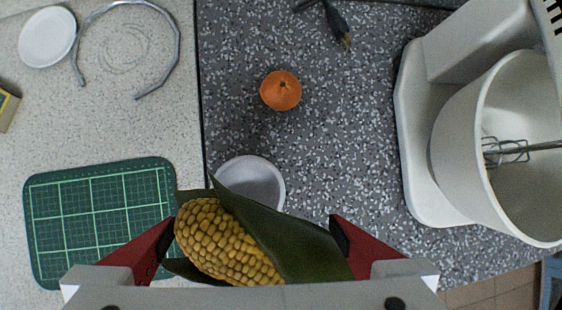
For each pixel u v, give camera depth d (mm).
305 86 422
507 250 429
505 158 381
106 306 70
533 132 352
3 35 382
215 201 150
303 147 412
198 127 400
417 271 98
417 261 105
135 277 103
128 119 391
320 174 410
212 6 421
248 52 419
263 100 393
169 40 409
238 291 82
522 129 363
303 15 434
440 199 391
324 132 417
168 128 395
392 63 441
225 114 406
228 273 135
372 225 410
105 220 371
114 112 390
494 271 422
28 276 351
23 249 355
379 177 419
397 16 452
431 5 455
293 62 424
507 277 1329
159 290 80
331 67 430
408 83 405
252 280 135
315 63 428
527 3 231
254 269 134
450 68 363
